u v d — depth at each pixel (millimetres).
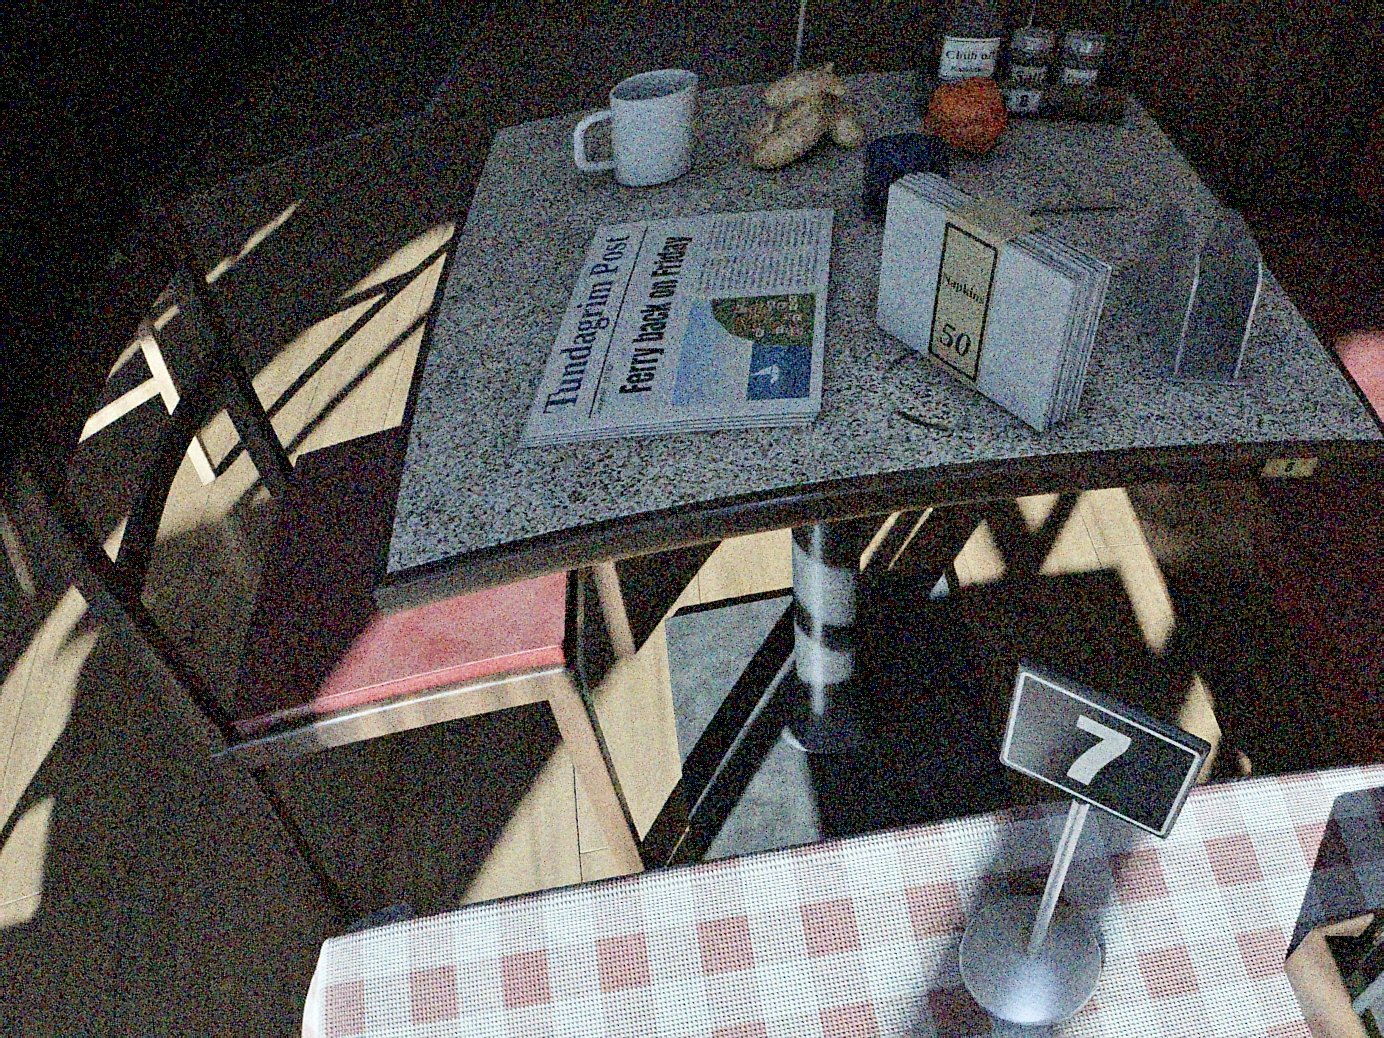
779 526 641
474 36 2216
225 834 1107
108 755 1080
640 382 631
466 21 2282
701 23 2362
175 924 1033
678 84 715
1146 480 724
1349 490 1160
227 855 1097
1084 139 910
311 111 1921
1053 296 599
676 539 614
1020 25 1497
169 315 1462
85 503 1223
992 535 1610
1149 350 760
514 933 468
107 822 1044
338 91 1989
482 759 1262
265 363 1459
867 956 512
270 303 1532
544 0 2398
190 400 646
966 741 1427
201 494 1305
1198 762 355
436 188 1788
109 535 1217
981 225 592
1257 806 597
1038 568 1601
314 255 1621
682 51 2247
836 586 1155
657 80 706
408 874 1170
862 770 1373
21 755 1017
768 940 502
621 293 669
